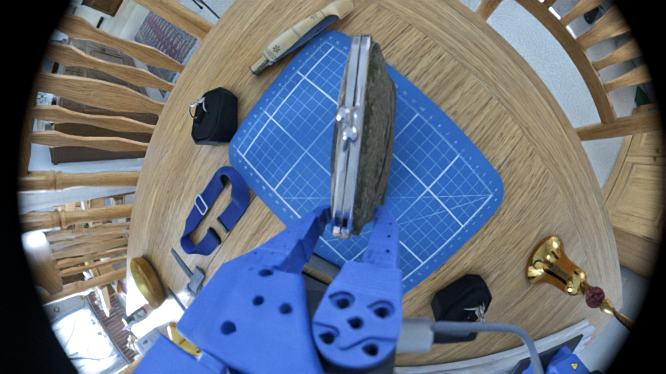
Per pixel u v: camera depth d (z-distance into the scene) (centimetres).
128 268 31.1
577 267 9.4
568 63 60.3
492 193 15.1
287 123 17.8
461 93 14.9
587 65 17.5
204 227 21.7
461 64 14.6
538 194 14.2
